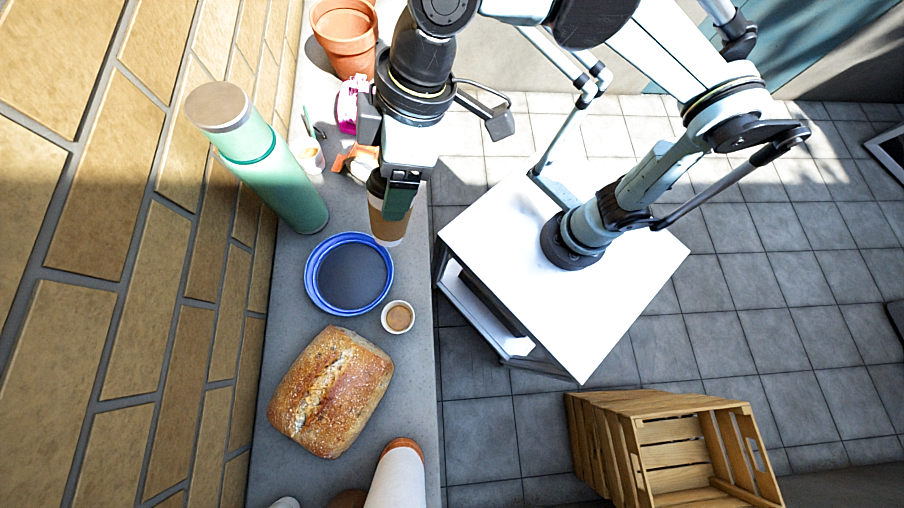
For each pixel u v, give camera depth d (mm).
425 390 571
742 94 287
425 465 533
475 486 1110
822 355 1404
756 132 295
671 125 1759
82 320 263
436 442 546
